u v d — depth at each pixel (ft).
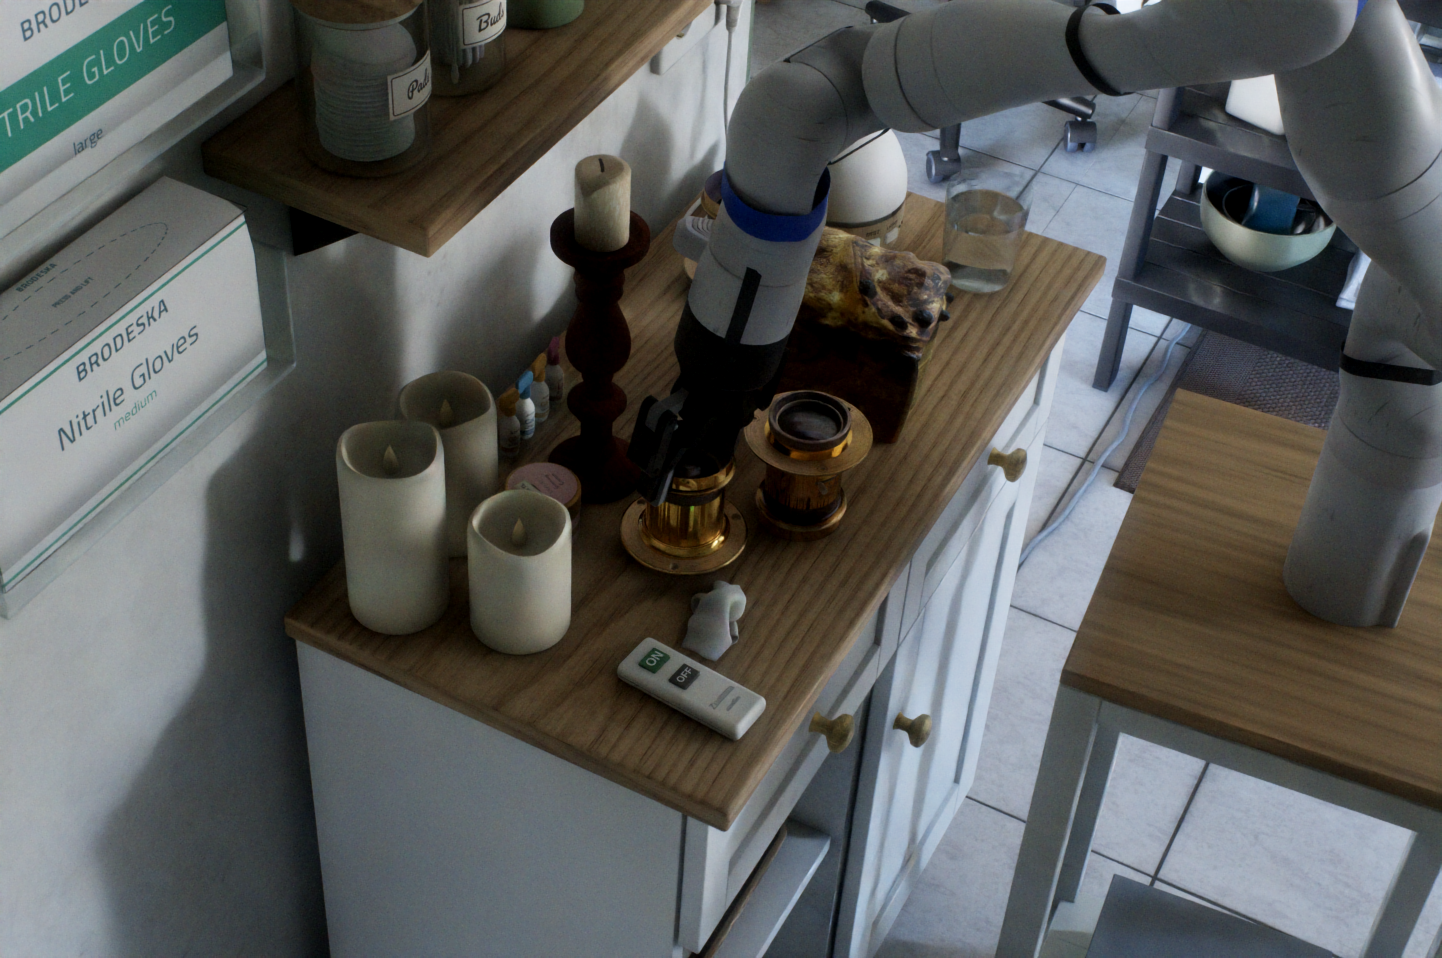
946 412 5.698
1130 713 5.141
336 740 5.282
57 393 3.690
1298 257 9.752
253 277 4.114
